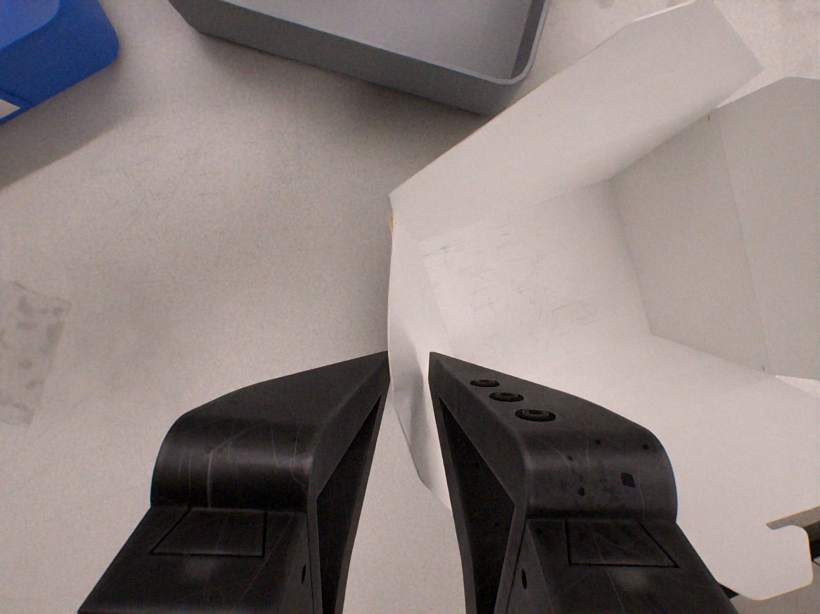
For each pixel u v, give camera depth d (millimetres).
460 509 87
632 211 214
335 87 210
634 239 219
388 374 123
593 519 52
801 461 132
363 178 217
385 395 120
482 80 173
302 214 218
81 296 219
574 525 51
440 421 109
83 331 221
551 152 145
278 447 52
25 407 225
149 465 232
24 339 220
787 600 1098
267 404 62
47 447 228
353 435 76
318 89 210
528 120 112
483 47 203
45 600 239
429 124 214
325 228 219
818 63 218
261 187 215
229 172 214
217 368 226
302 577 52
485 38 202
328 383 79
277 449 52
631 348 224
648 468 52
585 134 138
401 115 213
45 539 235
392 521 242
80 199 212
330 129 213
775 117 140
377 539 243
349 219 219
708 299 188
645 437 55
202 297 221
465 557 82
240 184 215
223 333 224
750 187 154
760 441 144
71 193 212
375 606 248
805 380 240
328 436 58
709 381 179
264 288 222
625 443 54
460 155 121
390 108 213
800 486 125
